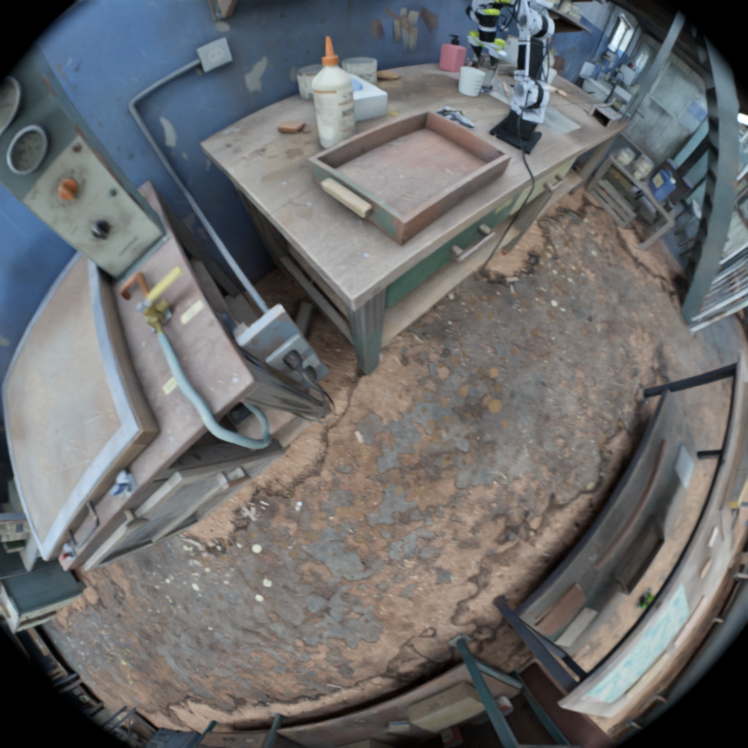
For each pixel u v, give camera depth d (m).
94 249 0.320
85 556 0.288
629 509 0.808
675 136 1.394
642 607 0.675
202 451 0.507
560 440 1.146
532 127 0.489
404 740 0.437
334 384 1.214
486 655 0.807
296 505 1.078
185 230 0.734
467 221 0.469
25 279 0.341
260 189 0.476
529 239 1.457
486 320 1.312
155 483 0.364
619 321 1.329
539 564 0.964
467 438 1.161
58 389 0.307
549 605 0.709
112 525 0.323
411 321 1.071
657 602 0.253
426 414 1.191
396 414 1.191
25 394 0.298
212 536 1.010
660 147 1.811
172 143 0.511
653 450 0.880
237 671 0.738
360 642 0.869
